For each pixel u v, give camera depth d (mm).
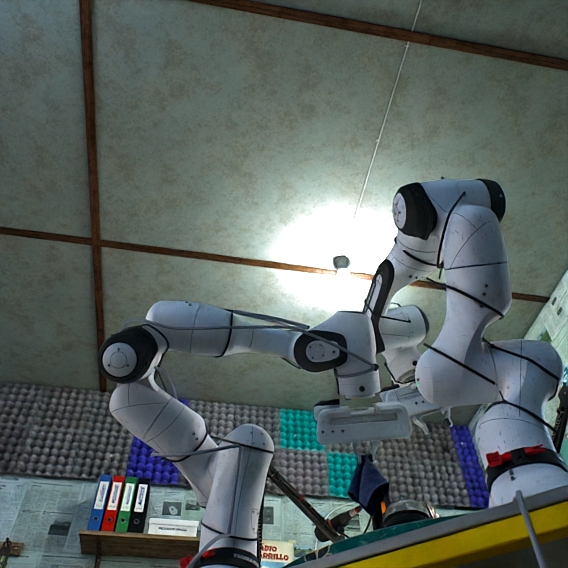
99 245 2868
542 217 2820
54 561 2849
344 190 2698
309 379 3586
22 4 2145
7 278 3007
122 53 2268
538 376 963
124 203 2721
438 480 3563
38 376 3518
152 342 1168
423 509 1023
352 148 2557
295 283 3068
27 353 3382
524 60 2309
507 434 881
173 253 2911
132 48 2257
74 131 2479
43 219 2771
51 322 3221
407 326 1376
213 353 1211
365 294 3129
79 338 3309
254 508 1127
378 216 2797
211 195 2701
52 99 2384
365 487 1142
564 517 637
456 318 1010
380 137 2525
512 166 2632
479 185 1095
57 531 2960
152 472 3294
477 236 992
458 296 1009
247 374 3544
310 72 2332
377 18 2202
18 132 2477
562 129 2517
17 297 3094
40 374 3506
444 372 994
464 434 3893
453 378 989
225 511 1097
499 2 2173
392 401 1249
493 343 1024
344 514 1776
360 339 1200
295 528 3200
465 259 997
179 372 3519
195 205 2736
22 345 3337
